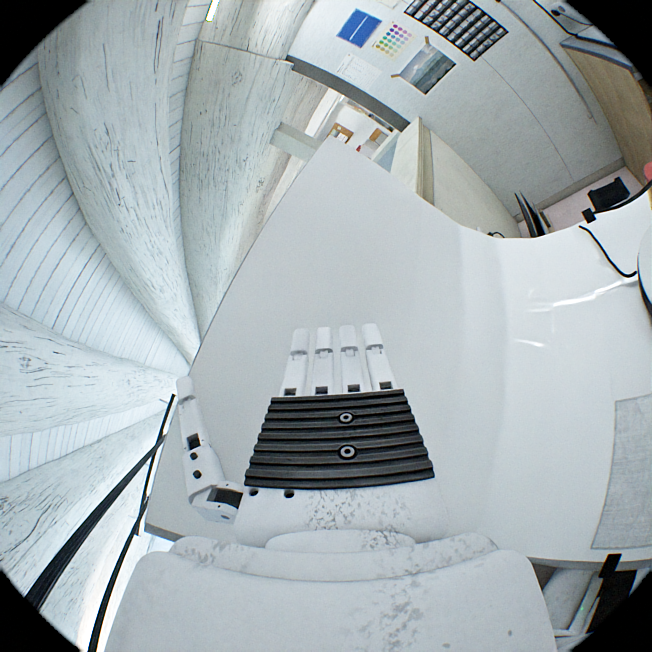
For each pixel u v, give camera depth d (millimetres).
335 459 86
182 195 1863
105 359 1182
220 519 77
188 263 3075
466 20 333
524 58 370
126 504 2144
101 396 1016
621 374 200
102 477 1291
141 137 521
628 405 169
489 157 1004
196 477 86
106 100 288
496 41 368
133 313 2101
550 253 404
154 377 2447
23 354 374
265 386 254
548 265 403
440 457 324
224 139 1279
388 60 702
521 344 383
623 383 192
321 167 375
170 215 1103
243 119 1139
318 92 2315
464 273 465
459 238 505
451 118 896
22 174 272
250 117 1127
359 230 373
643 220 162
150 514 160
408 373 346
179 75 757
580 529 143
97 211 713
